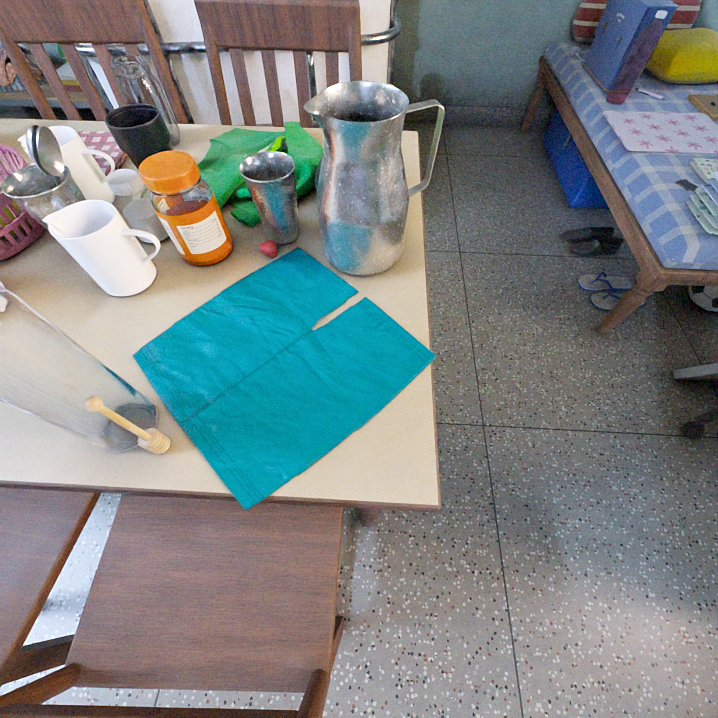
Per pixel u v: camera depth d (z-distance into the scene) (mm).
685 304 1454
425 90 2117
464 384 1249
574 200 1764
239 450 351
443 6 1798
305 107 340
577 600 911
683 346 1341
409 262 499
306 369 401
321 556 576
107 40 808
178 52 952
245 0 731
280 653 510
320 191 410
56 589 919
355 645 861
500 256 1602
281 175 481
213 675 497
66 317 443
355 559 958
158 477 339
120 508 613
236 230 534
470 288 1496
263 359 408
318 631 524
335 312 449
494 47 1927
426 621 887
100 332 431
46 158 408
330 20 745
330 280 476
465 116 2219
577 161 1749
